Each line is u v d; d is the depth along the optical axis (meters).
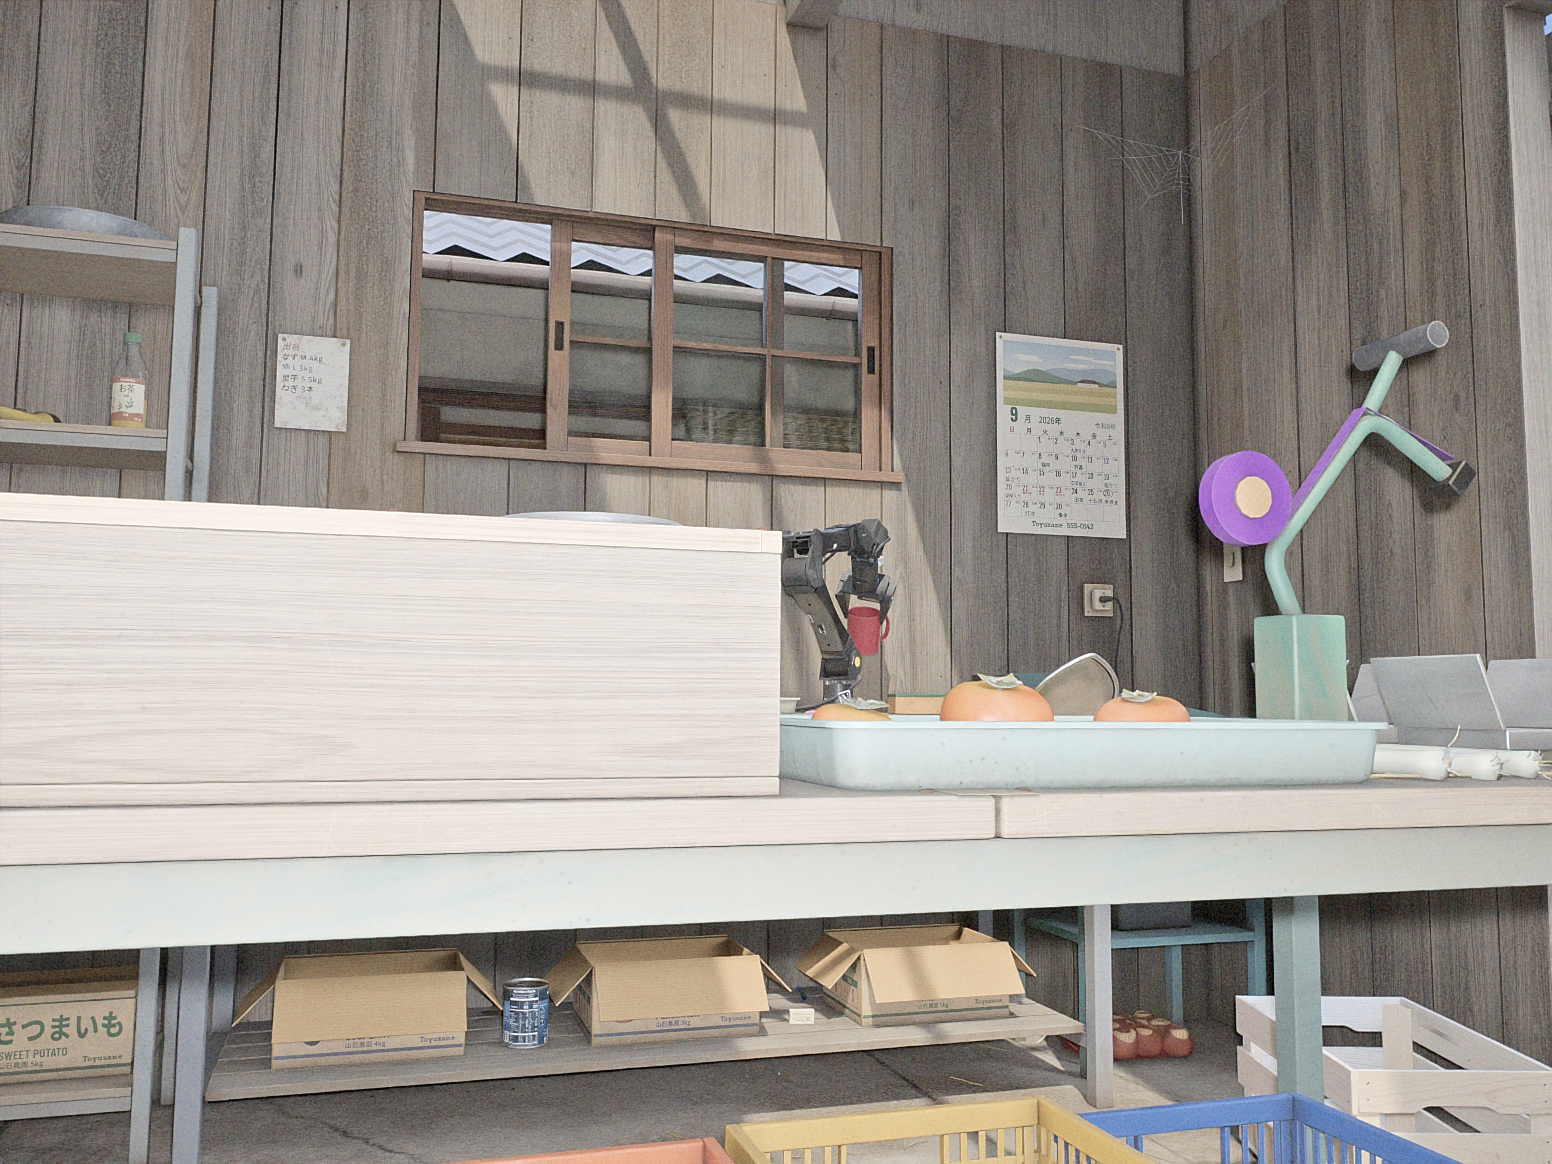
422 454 2.930
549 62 3.107
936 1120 1.368
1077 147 3.534
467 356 5.953
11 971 2.599
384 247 2.945
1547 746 1.129
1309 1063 1.592
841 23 3.350
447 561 0.645
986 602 3.327
